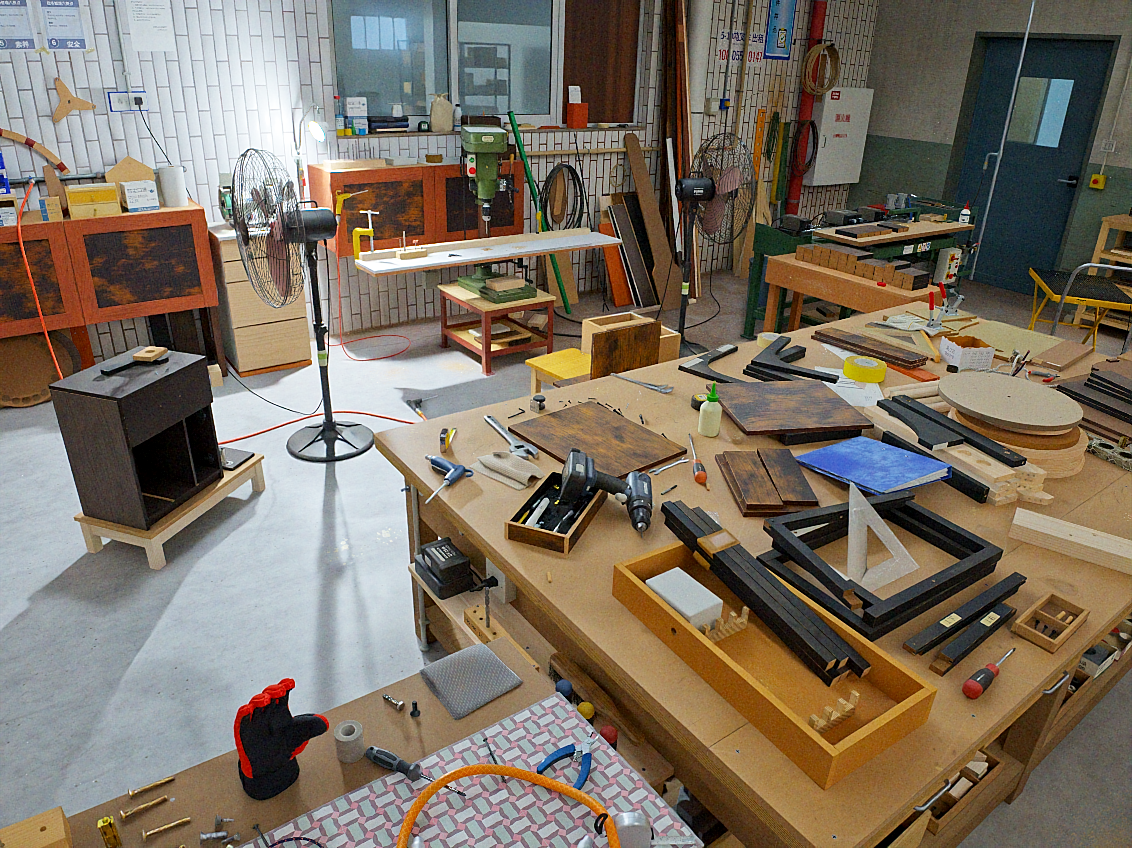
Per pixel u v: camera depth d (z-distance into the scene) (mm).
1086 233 6034
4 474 3321
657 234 5900
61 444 3597
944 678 1371
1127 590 1620
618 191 6048
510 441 2156
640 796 1131
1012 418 2095
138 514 2671
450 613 1812
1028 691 1342
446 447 2108
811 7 6524
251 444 3665
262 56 4238
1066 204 6280
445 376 4524
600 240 4872
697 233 6114
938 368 2844
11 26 3532
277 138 4449
